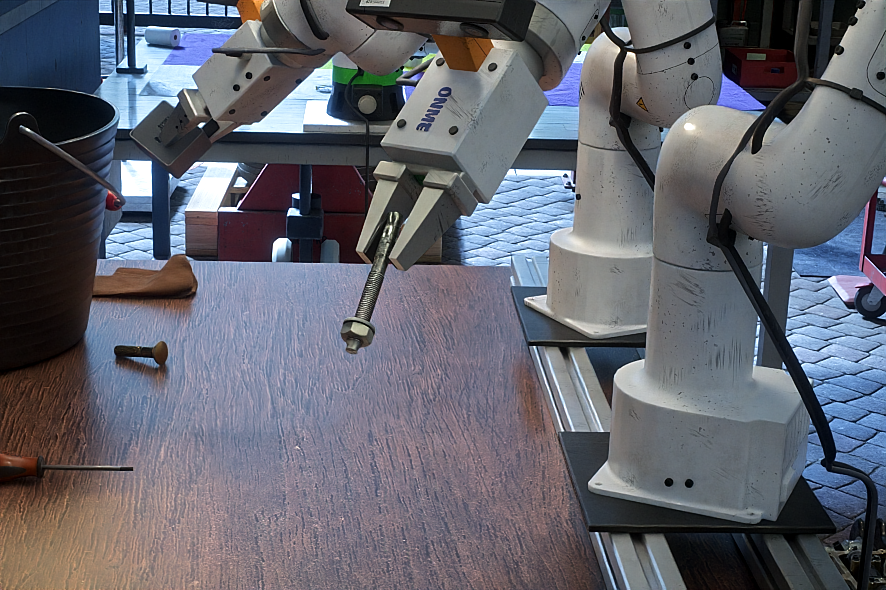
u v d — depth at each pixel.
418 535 1.236
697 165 1.125
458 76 1.020
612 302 1.564
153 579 1.153
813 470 3.623
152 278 1.812
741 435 1.153
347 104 3.024
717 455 1.164
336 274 1.895
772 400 1.192
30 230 1.490
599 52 1.532
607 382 1.574
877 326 4.650
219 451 1.379
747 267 1.162
